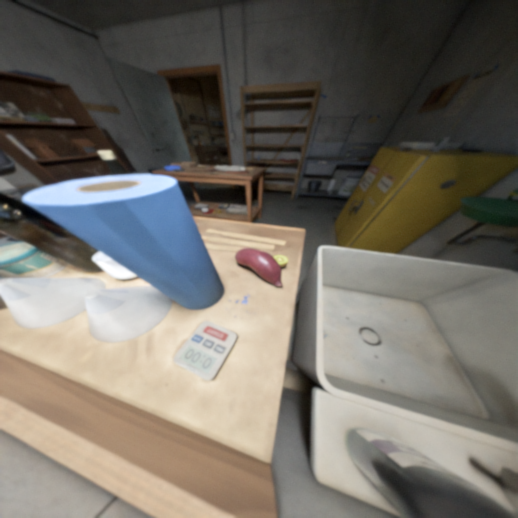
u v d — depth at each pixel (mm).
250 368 227
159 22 1984
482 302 478
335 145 2597
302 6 1670
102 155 410
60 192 108
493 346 427
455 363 486
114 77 2529
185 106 3940
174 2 1738
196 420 185
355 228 1403
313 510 140
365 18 1642
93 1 1723
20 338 261
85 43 2151
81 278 336
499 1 1154
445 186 906
